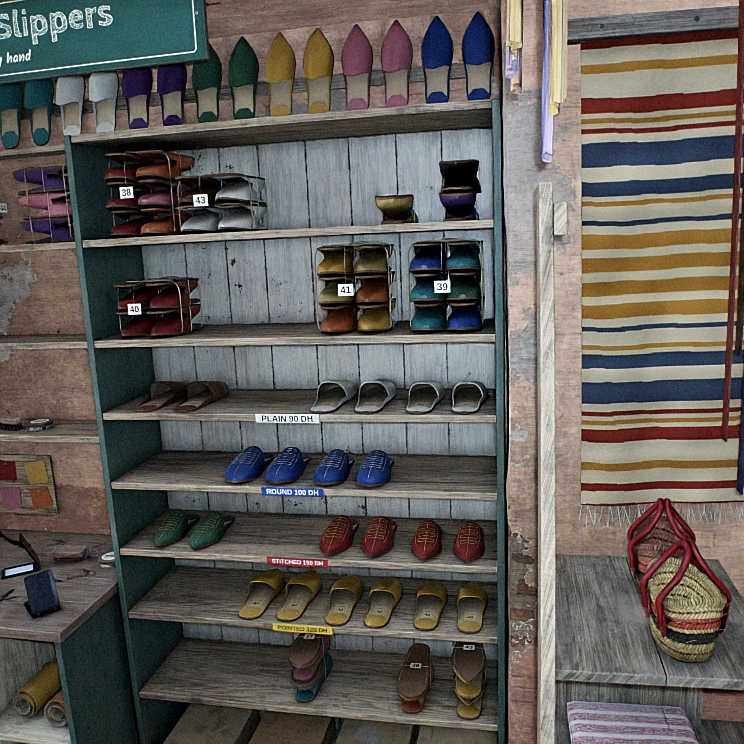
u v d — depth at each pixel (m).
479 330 1.815
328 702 2.092
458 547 1.934
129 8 1.568
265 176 2.095
